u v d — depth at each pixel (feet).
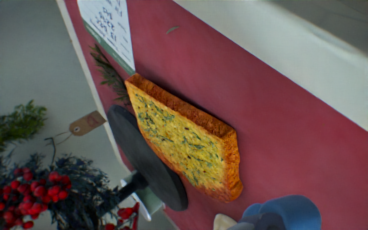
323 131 0.541
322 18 0.468
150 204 1.826
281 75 0.545
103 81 1.344
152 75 0.976
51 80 2.905
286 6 0.487
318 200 0.659
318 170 0.607
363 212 0.572
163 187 1.460
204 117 0.799
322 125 0.535
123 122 1.414
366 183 0.528
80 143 2.499
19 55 3.113
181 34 0.720
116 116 1.459
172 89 0.918
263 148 0.713
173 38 0.757
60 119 2.642
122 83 1.202
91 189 1.467
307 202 0.396
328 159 0.569
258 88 0.611
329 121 0.518
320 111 0.521
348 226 0.628
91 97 2.774
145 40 0.881
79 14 1.195
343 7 0.482
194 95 0.832
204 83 0.758
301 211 0.384
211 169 0.884
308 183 0.654
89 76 1.597
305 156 0.614
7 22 3.428
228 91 0.697
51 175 1.246
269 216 0.369
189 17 0.661
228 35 0.596
